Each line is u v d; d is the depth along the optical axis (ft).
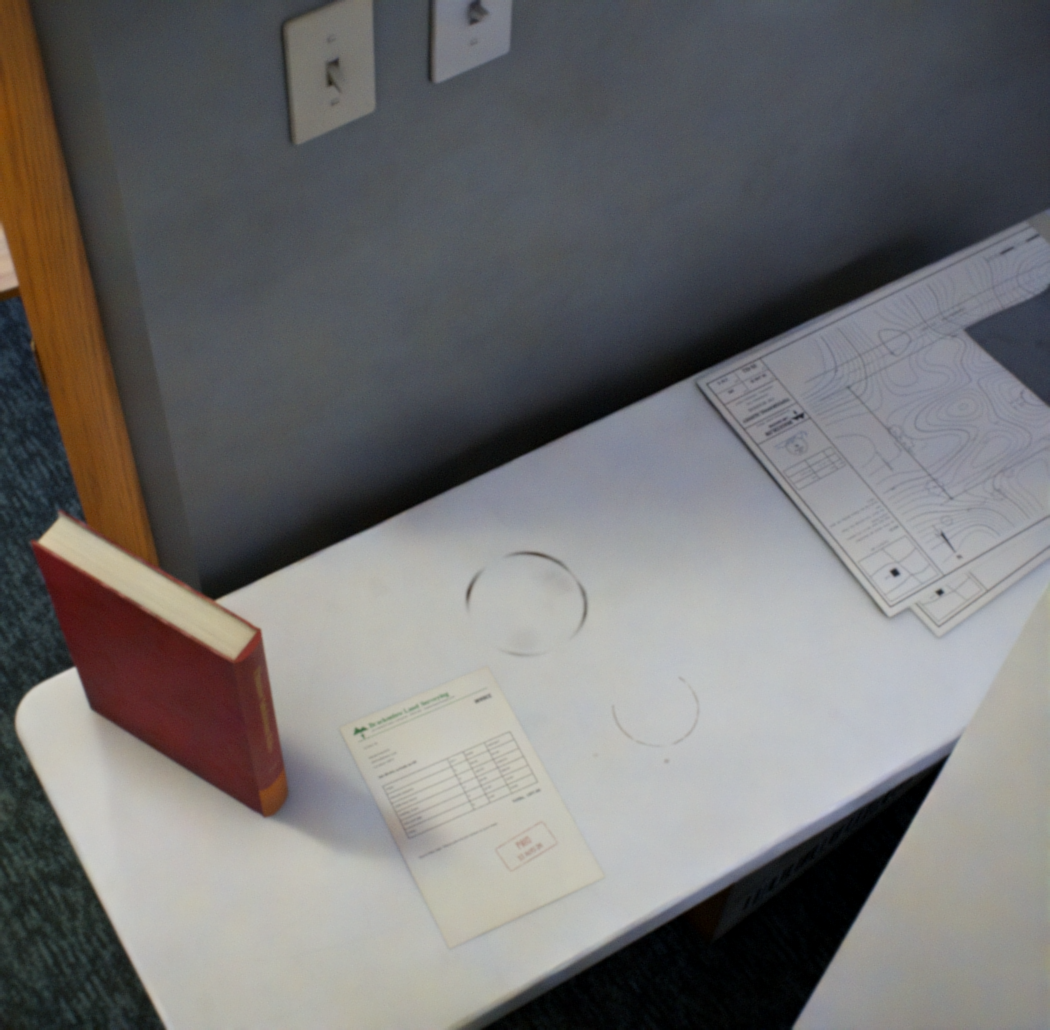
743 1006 6.897
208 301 4.428
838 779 4.863
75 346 4.397
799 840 4.864
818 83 5.400
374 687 4.952
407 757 4.835
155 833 4.676
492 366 5.480
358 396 5.154
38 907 6.972
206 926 4.541
